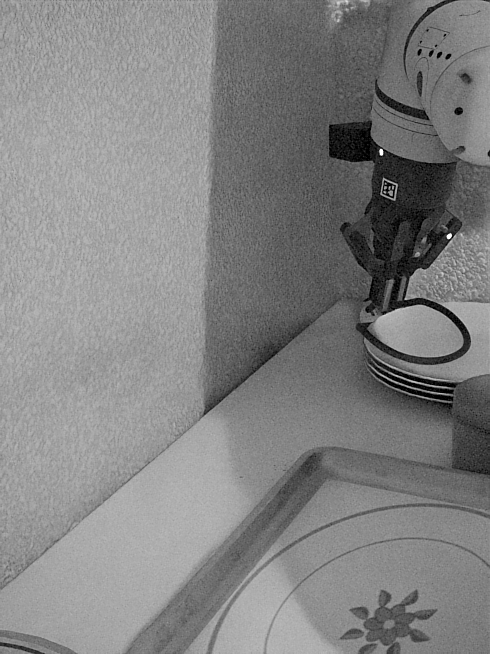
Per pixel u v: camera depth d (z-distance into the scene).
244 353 1.375
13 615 0.990
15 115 0.980
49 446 1.086
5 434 1.030
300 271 1.466
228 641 0.952
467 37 1.137
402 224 1.356
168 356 1.236
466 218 1.457
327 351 1.395
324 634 0.957
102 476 1.166
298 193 1.430
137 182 1.142
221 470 1.177
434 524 1.085
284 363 1.371
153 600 1.004
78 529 1.094
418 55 1.183
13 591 1.017
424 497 1.124
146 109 1.137
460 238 1.468
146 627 0.974
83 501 1.145
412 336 1.356
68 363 1.092
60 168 1.040
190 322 1.263
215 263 1.289
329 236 1.521
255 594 1.002
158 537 1.081
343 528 1.082
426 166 1.311
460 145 1.138
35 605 1.001
